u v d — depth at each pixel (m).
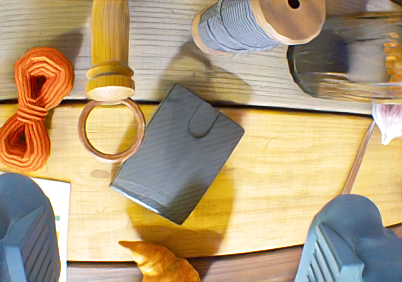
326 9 0.302
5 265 0.079
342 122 0.331
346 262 0.083
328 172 0.338
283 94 0.306
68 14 0.242
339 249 0.091
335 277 0.086
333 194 0.346
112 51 0.206
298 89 0.309
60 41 0.245
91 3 0.245
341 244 0.094
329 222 0.107
